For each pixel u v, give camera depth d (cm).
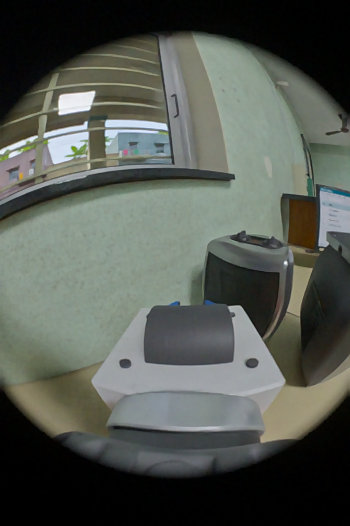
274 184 61.9
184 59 25.0
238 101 35.8
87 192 20.5
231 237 27.6
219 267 26.0
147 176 23.9
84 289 23.4
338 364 7.8
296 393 12.9
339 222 34.5
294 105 122.1
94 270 24.0
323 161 250.8
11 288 14.1
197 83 30.0
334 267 13.3
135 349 7.0
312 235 69.2
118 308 28.2
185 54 22.7
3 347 11.2
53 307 19.9
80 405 14.6
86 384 20.1
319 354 10.2
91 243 22.9
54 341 20.1
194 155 45.1
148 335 6.4
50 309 19.5
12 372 11.3
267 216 60.3
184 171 27.8
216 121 34.1
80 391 17.9
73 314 22.5
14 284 14.5
